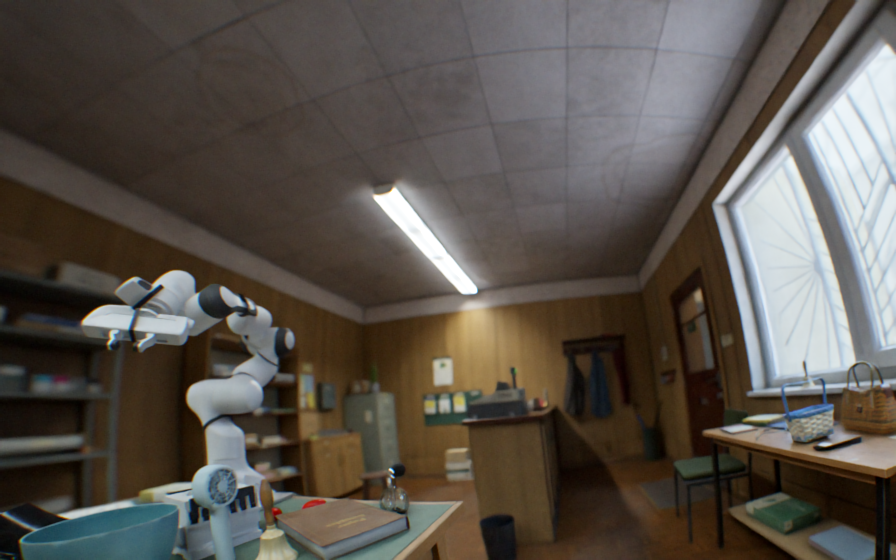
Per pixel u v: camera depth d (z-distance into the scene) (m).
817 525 1.125
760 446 1.119
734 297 2.143
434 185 2.202
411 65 1.178
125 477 1.042
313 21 0.800
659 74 1.441
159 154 1.012
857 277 1.138
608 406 4.424
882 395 0.806
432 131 1.667
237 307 0.613
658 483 3.028
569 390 4.301
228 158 1.272
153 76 0.676
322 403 3.277
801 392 1.454
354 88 1.200
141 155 0.958
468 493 3.299
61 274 0.707
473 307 4.615
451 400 4.372
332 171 1.737
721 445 2.554
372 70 1.135
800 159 1.349
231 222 1.817
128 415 1.125
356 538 0.468
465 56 1.207
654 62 1.359
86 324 0.277
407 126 1.573
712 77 1.443
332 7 0.778
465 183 2.259
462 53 1.186
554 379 4.494
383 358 4.442
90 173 0.864
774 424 1.410
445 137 1.744
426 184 2.168
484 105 1.555
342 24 0.861
